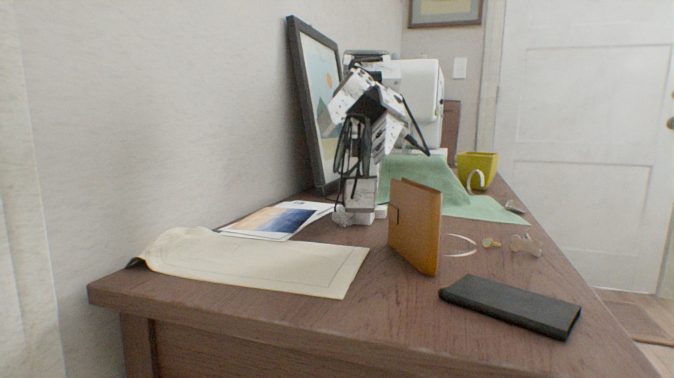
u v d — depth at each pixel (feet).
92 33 1.226
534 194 6.990
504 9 6.571
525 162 6.938
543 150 6.786
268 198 2.490
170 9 1.544
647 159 6.318
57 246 1.167
